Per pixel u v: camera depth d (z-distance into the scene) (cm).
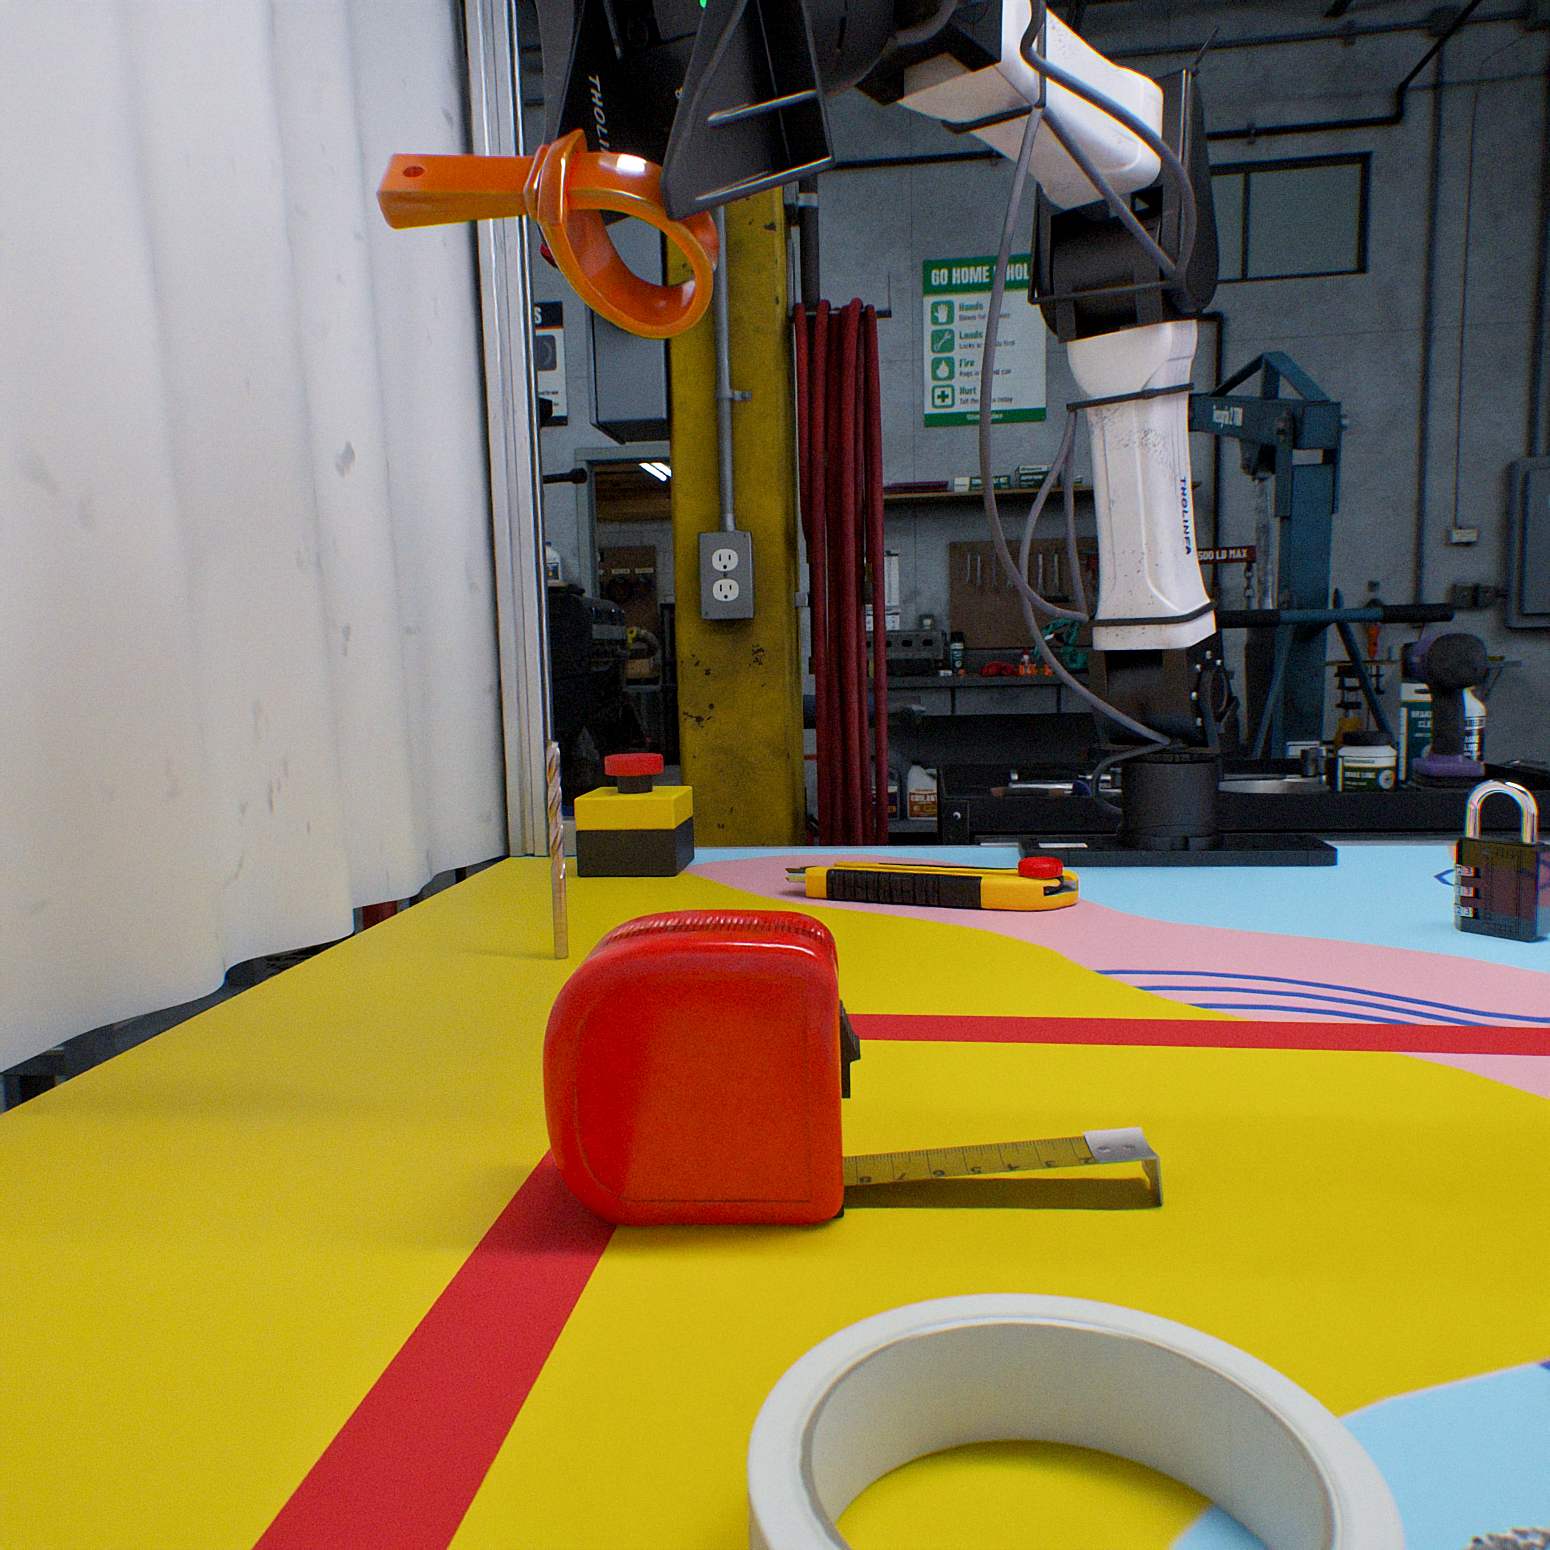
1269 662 266.3
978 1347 23.5
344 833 68.3
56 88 49.4
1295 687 245.7
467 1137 39.2
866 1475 22.5
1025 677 569.3
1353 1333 27.2
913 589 641.1
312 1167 37.3
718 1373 26.1
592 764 379.8
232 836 62.3
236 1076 45.6
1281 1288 29.0
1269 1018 49.3
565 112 43.5
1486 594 605.4
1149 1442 22.9
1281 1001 51.5
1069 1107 40.3
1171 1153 36.6
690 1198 32.5
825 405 174.6
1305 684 245.4
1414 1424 24.1
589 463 656.0
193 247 59.5
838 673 163.8
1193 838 82.0
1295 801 152.2
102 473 51.4
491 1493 22.7
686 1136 32.3
